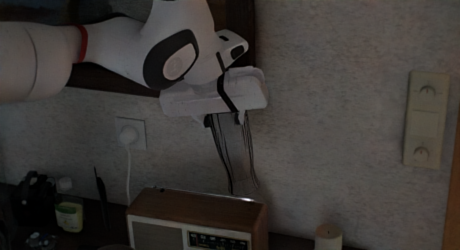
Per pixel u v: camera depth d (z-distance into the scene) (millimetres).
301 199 1672
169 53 1085
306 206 1675
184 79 1218
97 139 1824
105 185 1884
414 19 1387
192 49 1121
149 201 1537
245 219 1458
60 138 1870
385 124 1508
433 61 1410
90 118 1802
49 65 921
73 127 1836
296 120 1583
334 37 1465
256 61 1556
